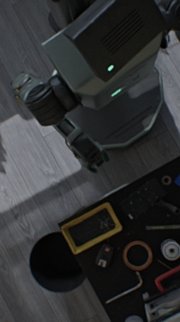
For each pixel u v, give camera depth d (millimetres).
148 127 1901
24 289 2173
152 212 1413
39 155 2192
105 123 1913
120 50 917
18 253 2181
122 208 1414
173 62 2165
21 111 2205
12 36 2222
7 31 2225
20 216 2187
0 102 2214
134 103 1908
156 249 1408
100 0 900
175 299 1215
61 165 2183
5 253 2185
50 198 2180
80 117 1921
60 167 2183
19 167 2196
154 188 1410
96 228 1417
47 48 1122
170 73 2164
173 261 1403
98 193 2166
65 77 1117
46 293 2165
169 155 2150
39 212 2182
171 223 1408
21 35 2219
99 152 1468
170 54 2167
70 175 2178
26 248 2179
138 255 1411
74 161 2179
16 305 2173
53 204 2178
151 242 1410
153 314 1218
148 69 1278
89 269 1419
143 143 2160
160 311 1249
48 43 1122
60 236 2167
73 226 1422
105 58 911
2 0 2232
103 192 2164
